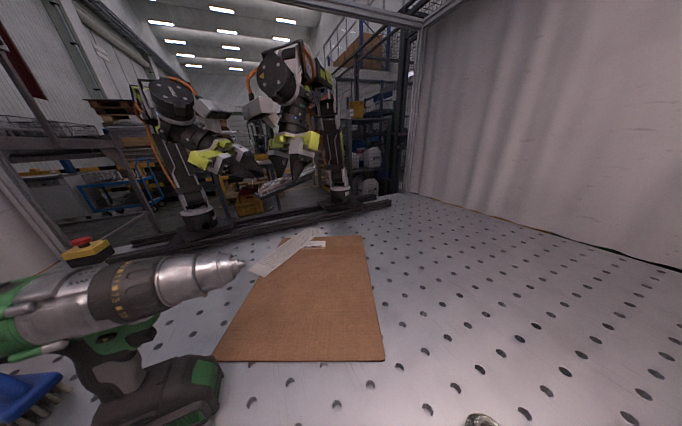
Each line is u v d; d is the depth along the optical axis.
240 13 9.230
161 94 0.316
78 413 0.240
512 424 0.210
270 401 0.240
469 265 0.465
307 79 0.394
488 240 0.567
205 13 9.544
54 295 0.135
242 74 17.148
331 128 0.643
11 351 0.131
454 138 0.799
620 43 0.418
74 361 0.163
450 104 0.790
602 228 0.494
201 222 0.621
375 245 0.576
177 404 0.204
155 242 0.667
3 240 0.485
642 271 0.414
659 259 0.432
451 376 0.254
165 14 9.155
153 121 0.530
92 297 0.141
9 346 0.129
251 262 0.529
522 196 0.631
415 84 0.876
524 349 0.280
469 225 0.665
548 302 0.354
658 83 0.387
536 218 0.611
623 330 0.298
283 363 0.281
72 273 0.150
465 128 0.754
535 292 0.377
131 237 2.417
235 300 0.401
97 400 0.251
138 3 8.625
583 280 0.399
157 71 10.890
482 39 0.644
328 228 0.707
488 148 0.695
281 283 0.437
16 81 1.247
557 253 0.490
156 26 10.299
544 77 0.533
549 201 0.576
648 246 0.437
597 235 0.504
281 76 0.311
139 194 2.271
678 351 0.267
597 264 0.443
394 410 0.226
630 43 0.408
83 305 0.139
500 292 0.382
